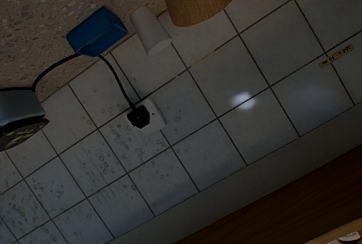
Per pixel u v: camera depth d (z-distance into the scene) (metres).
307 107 0.565
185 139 0.613
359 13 0.522
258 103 0.578
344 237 0.482
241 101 0.582
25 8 0.295
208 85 0.586
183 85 0.593
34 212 0.704
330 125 0.579
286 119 0.575
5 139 0.444
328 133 0.583
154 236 0.683
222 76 0.578
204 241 0.596
